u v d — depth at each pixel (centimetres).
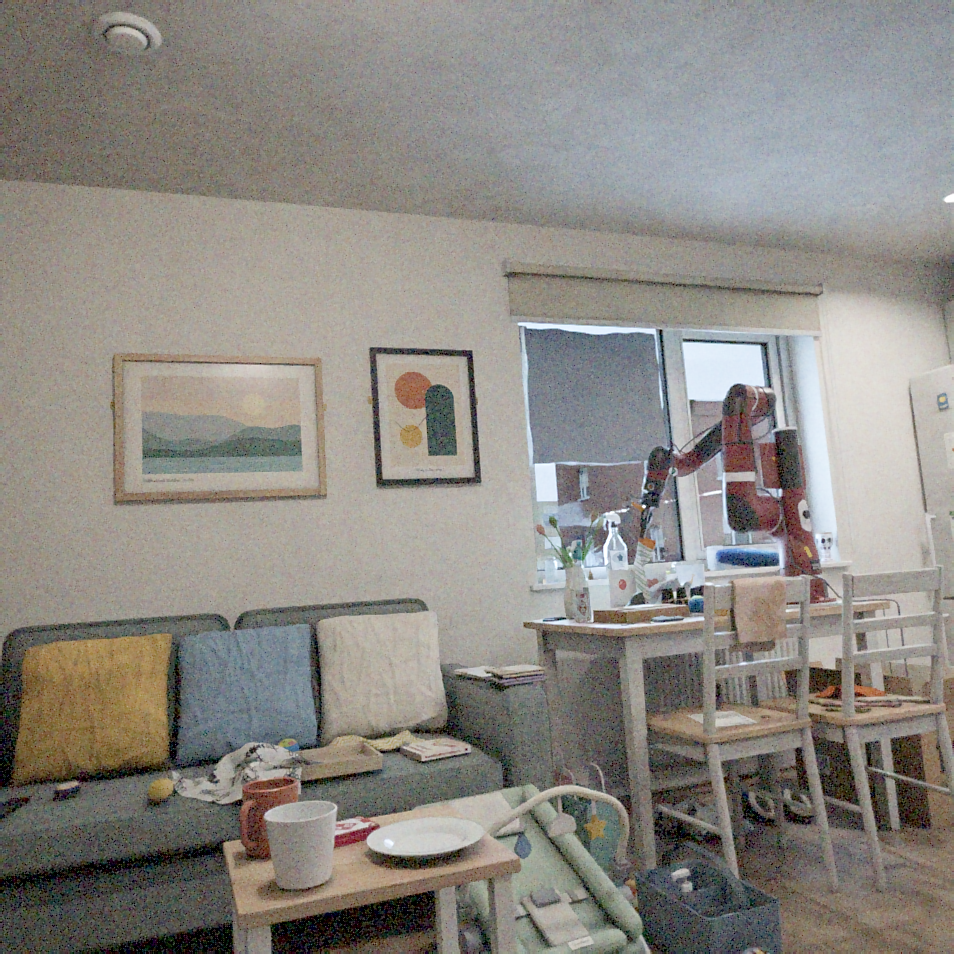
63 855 181.9
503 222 344.9
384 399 315.2
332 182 300.4
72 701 225.9
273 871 111.0
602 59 238.2
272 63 229.6
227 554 288.8
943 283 430.1
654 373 381.4
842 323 401.8
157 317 292.1
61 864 181.7
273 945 211.6
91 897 186.0
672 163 303.5
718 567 365.0
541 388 360.5
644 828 235.0
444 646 310.7
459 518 320.0
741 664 222.9
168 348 291.9
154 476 283.0
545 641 298.1
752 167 310.6
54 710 224.2
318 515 301.6
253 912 97.6
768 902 185.7
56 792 197.5
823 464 389.5
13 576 265.1
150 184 292.2
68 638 245.4
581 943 156.3
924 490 404.7
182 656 245.8
